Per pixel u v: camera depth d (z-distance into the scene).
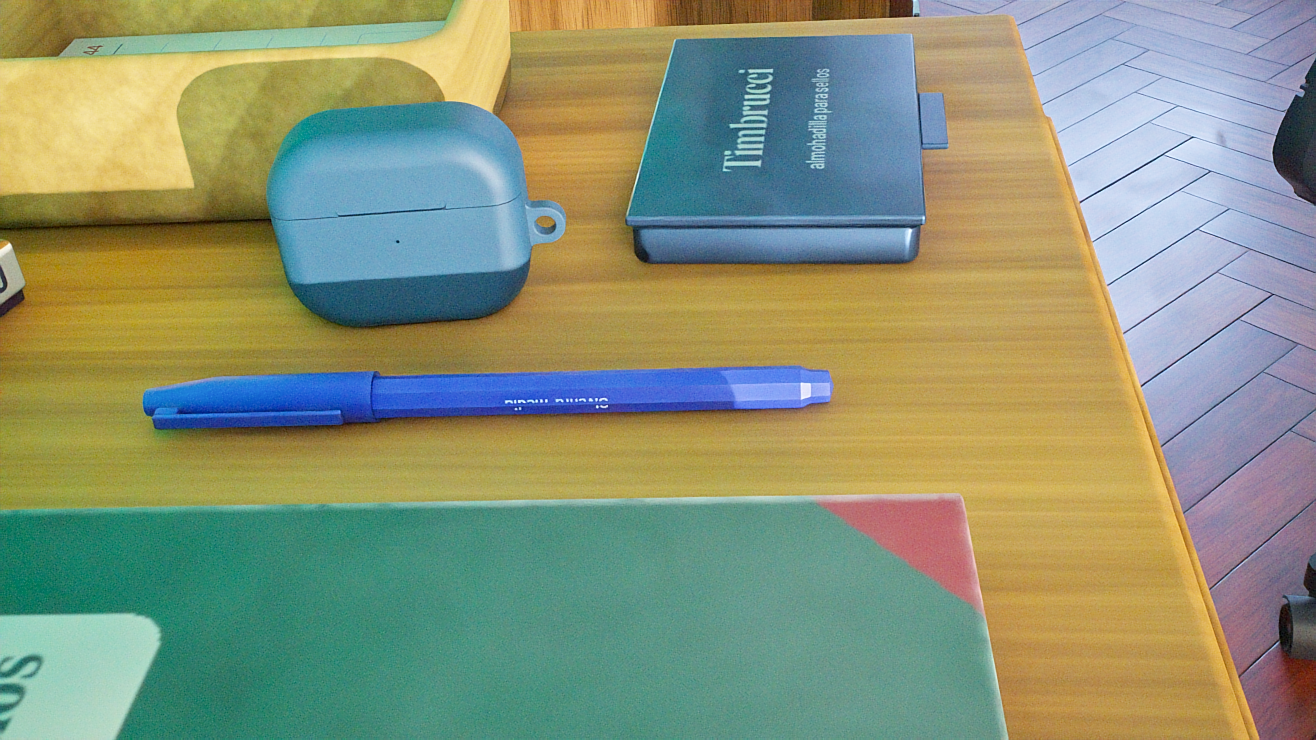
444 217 0.318
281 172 0.312
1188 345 1.683
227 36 0.437
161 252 0.375
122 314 0.351
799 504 0.247
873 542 0.238
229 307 0.350
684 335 0.326
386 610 0.233
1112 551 0.258
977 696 0.209
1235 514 1.439
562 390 0.297
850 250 0.343
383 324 0.336
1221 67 2.307
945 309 0.327
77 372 0.331
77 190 0.378
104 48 0.436
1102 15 2.520
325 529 0.251
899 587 0.229
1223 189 1.981
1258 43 2.372
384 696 0.217
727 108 0.390
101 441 0.308
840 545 0.238
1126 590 0.250
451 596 0.234
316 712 0.216
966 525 0.240
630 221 0.344
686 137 0.377
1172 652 0.238
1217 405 1.588
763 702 0.211
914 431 0.291
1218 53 2.352
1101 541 0.261
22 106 0.362
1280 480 1.476
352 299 0.329
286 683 0.221
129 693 0.222
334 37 0.431
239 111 0.360
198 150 0.368
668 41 0.471
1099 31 2.462
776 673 0.216
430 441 0.300
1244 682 1.261
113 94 0.359
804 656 0.218
